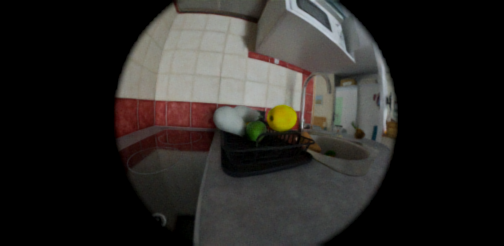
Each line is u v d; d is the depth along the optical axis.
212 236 0.061
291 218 0.092
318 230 0.066
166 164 0.161
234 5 0.411
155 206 0.065
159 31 0.297
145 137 0.265
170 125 0.478
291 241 0.059
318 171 0.201
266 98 0.661
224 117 0.260
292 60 0.645
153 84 0.393
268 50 0.560
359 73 2.064
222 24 0.497
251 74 0.607
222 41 0.518
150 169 0.127
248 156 0.266
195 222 0.070
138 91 0.284
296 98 0.745
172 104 0.471
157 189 0.093
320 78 3.165
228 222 0.083
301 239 0.060
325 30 0.326
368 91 1.666
